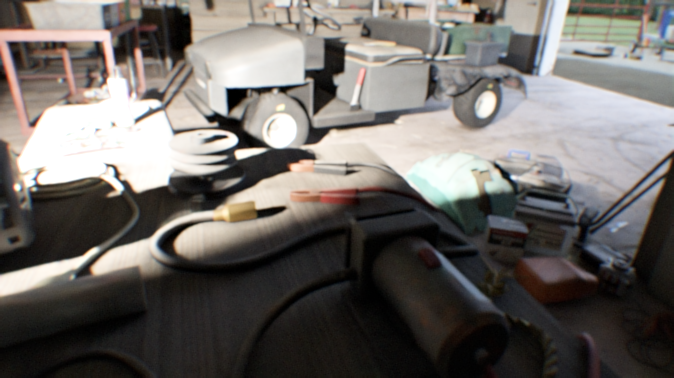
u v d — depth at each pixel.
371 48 3.132
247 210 0.607
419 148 3.263
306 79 2.797
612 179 2.839
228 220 0.603
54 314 0.388
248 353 0.379
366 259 0.423
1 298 0.383
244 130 2.749
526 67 6.662
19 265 0.503
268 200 0.680
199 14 5.517
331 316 0.444
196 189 0.669
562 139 3.600
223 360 0.387
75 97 3.529
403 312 0.374
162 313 0.439
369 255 0.421
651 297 1.719
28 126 2.646
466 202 2.136
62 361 0.371
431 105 4.514
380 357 0.385
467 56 3.541
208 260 0.527
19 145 3.025
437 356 0.330
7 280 0.477
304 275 0.506
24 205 0.476
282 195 0.698
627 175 2.913
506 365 0.393
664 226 1.717
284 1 5.418
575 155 3.246
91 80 5.069
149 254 0.534
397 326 0.413
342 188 0.697
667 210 1.699
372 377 0.376
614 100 5.078
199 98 3.050
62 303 0.392
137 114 1.655
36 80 4.976
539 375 0.384
